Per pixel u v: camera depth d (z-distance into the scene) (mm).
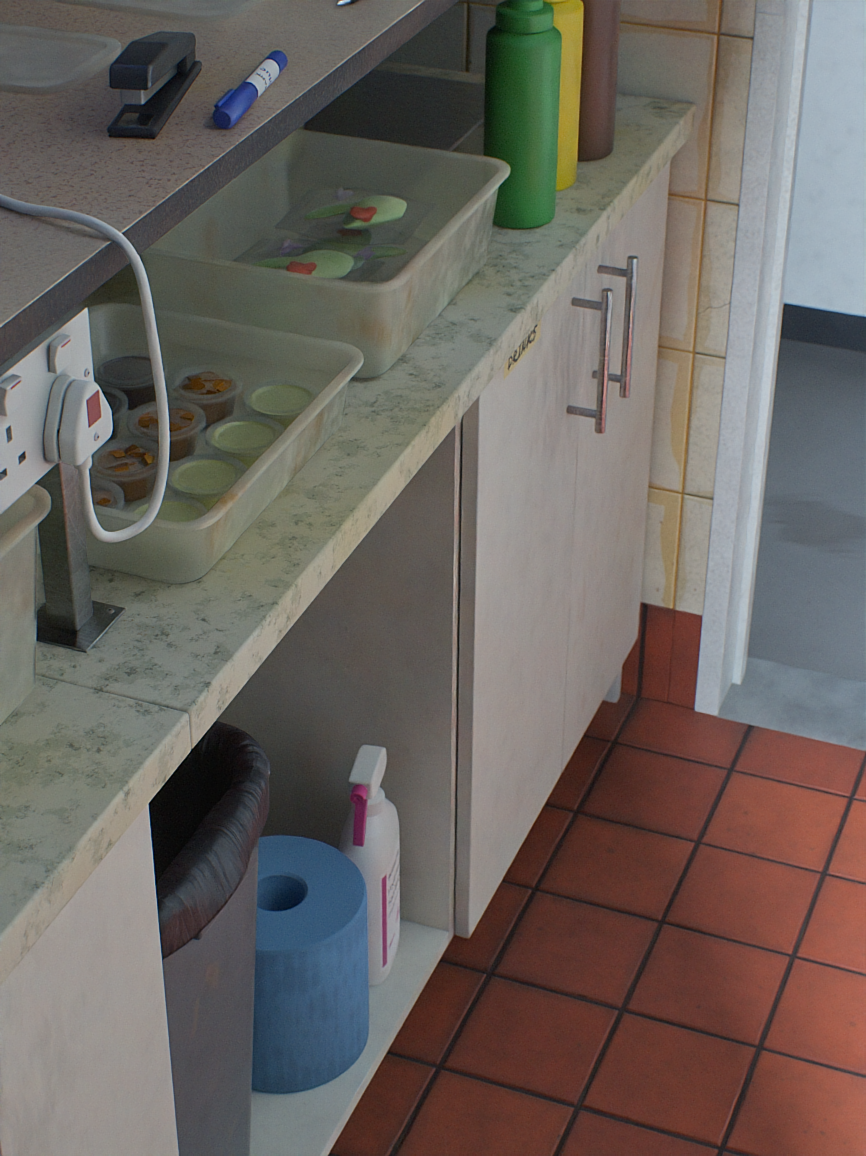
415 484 2076
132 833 1473
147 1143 1613
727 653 2890
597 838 2692
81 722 1449
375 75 2549
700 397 2676
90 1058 1483
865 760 2833
